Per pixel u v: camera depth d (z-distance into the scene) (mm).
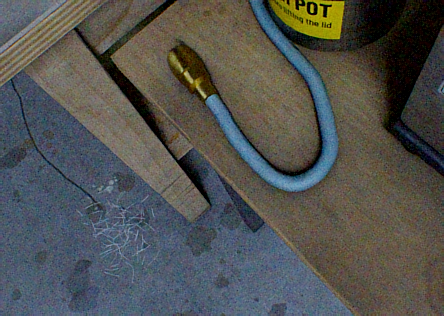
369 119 370
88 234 1233
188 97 406
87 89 555
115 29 542
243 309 1098
